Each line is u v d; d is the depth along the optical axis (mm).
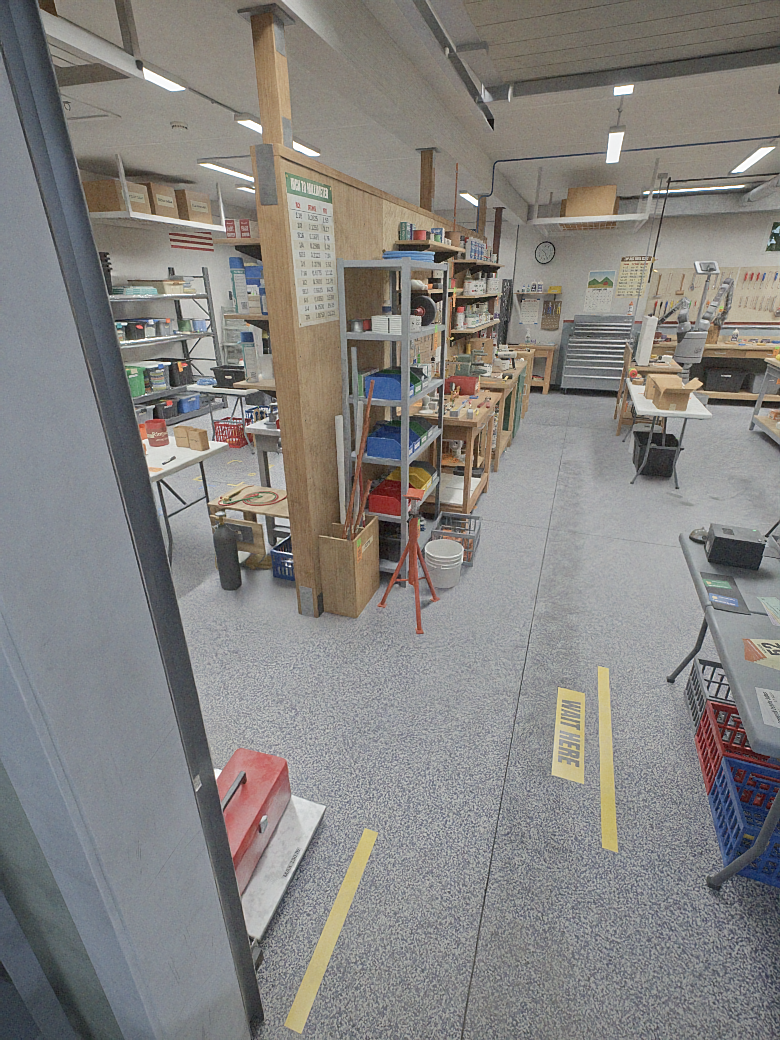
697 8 1432
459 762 2036
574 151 4932
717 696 2331
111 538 607
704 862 1700
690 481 4944
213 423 5730
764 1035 1325
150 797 737
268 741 2129
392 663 2563
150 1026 838
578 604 3041
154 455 3276
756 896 1611
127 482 712
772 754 1241
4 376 471
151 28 2610
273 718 2240
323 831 1783
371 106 2845
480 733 2167
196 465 5364
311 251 2299
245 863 1530
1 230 454
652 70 1851
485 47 1603
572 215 5735
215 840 1054
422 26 1428
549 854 1715
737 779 1849
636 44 1661
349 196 2571
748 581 1898
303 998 1378
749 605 1757
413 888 1619
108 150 4994
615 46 1670
